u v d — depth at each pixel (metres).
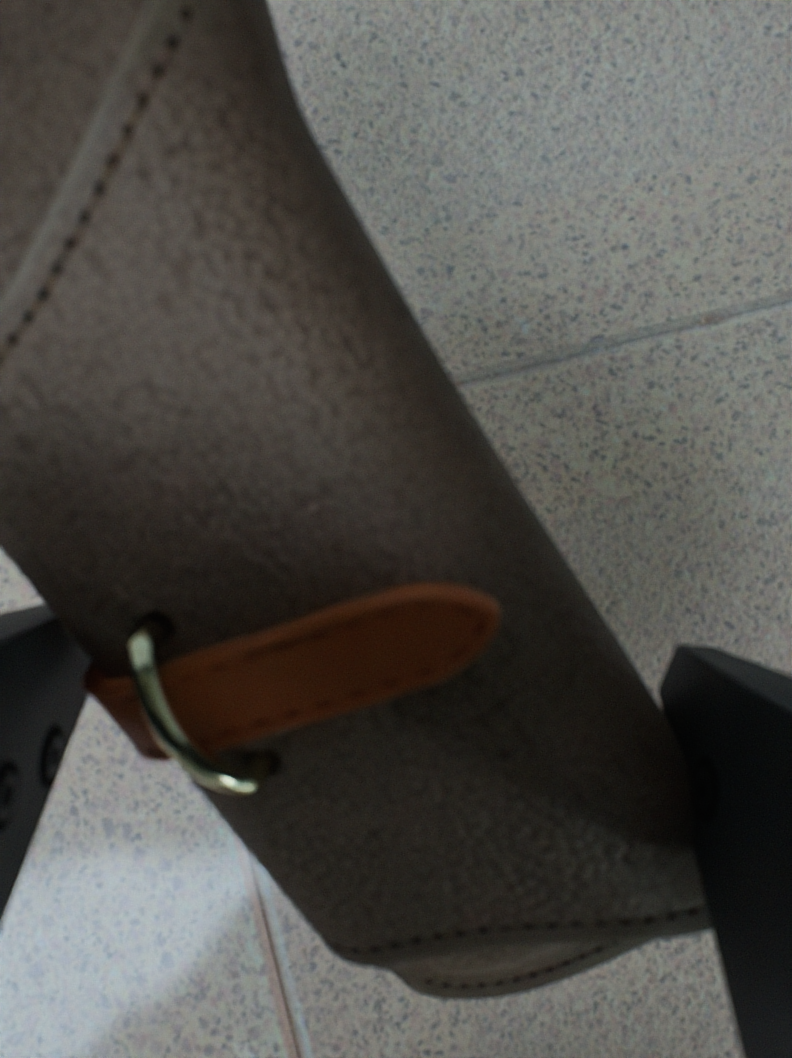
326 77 0.247
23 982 0.227
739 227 0.251
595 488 0.244
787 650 0.244
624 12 0.253
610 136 0.251
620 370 0.247
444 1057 0.232
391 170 0.247
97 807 0.231
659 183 0.251
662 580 0.243
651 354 0.247
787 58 0.255
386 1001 0.232
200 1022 0.229
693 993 0.237
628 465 0.245
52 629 0.114
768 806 0.097
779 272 0.251
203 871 0.232
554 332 0.246
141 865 0.231
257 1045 0.230
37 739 0.112
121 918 0.230
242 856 0.232
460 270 0.246
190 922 0.231
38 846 0.230
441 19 0.250
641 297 0.248
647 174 0.251
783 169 0.253
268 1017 0.230
